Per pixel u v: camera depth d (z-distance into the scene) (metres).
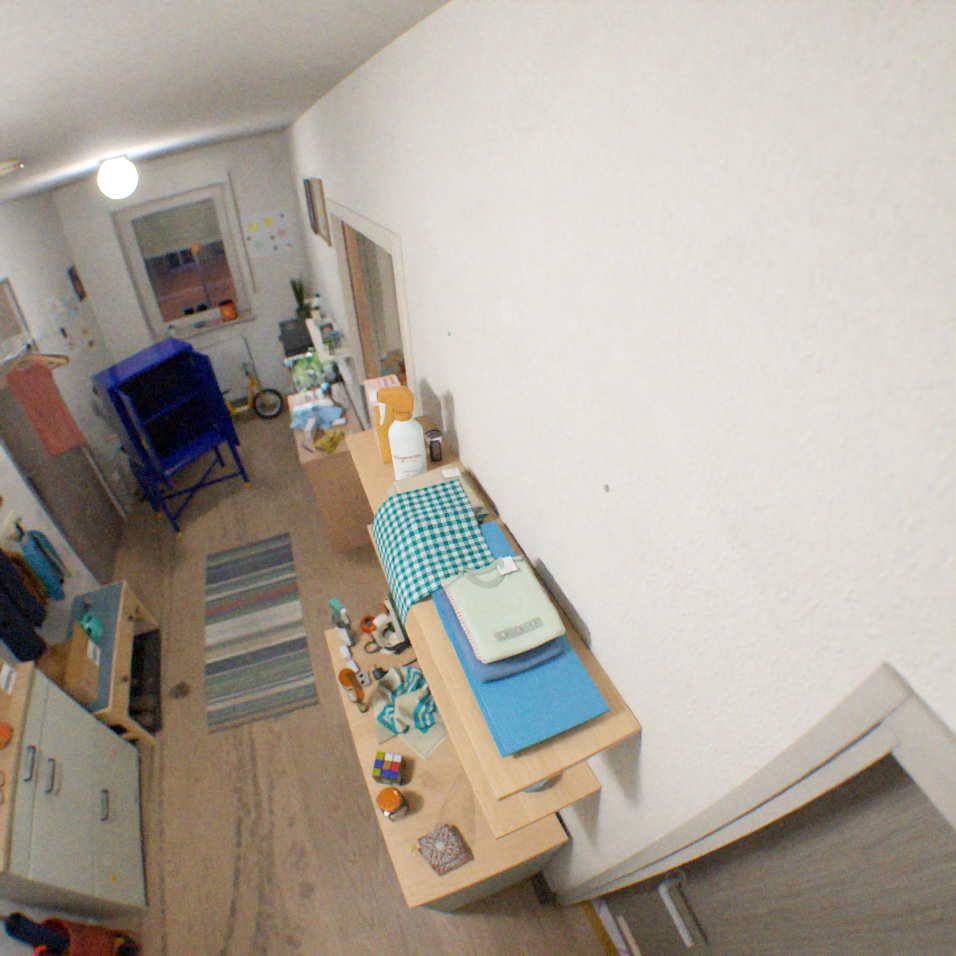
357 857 1.692
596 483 0.551
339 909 1.521
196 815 1.783
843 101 0.171
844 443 0.247
